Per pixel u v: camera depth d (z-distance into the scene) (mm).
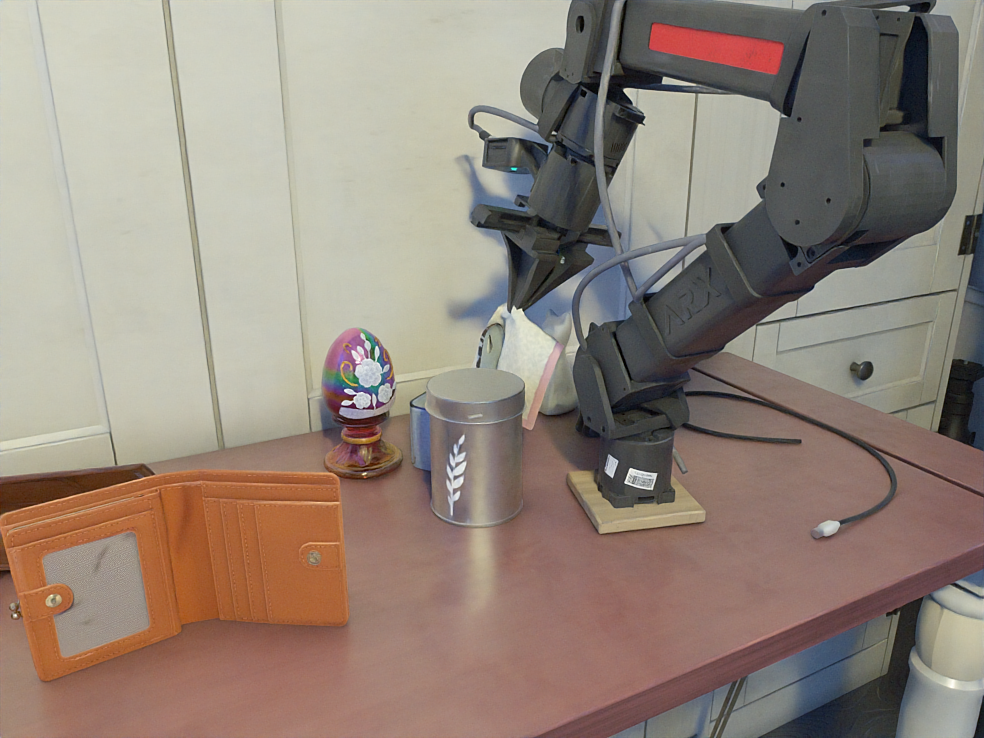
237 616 521
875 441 797
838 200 394
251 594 513
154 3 641
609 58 530
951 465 746
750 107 971
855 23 376
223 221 717
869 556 600
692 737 1307
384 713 446
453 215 832
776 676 1379
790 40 421
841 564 590
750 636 511
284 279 759
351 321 812
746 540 621
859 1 417
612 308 970
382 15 736
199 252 716
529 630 516
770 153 1009
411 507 668
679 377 622
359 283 804
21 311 667
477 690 464
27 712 444
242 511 492
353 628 517
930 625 772
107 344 701
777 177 426
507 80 815
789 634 523
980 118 1191
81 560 460
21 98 623
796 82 425
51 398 698
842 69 380
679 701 487
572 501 679
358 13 726
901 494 693
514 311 702
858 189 390
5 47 608
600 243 701
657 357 569
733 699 1080
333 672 478
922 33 426
